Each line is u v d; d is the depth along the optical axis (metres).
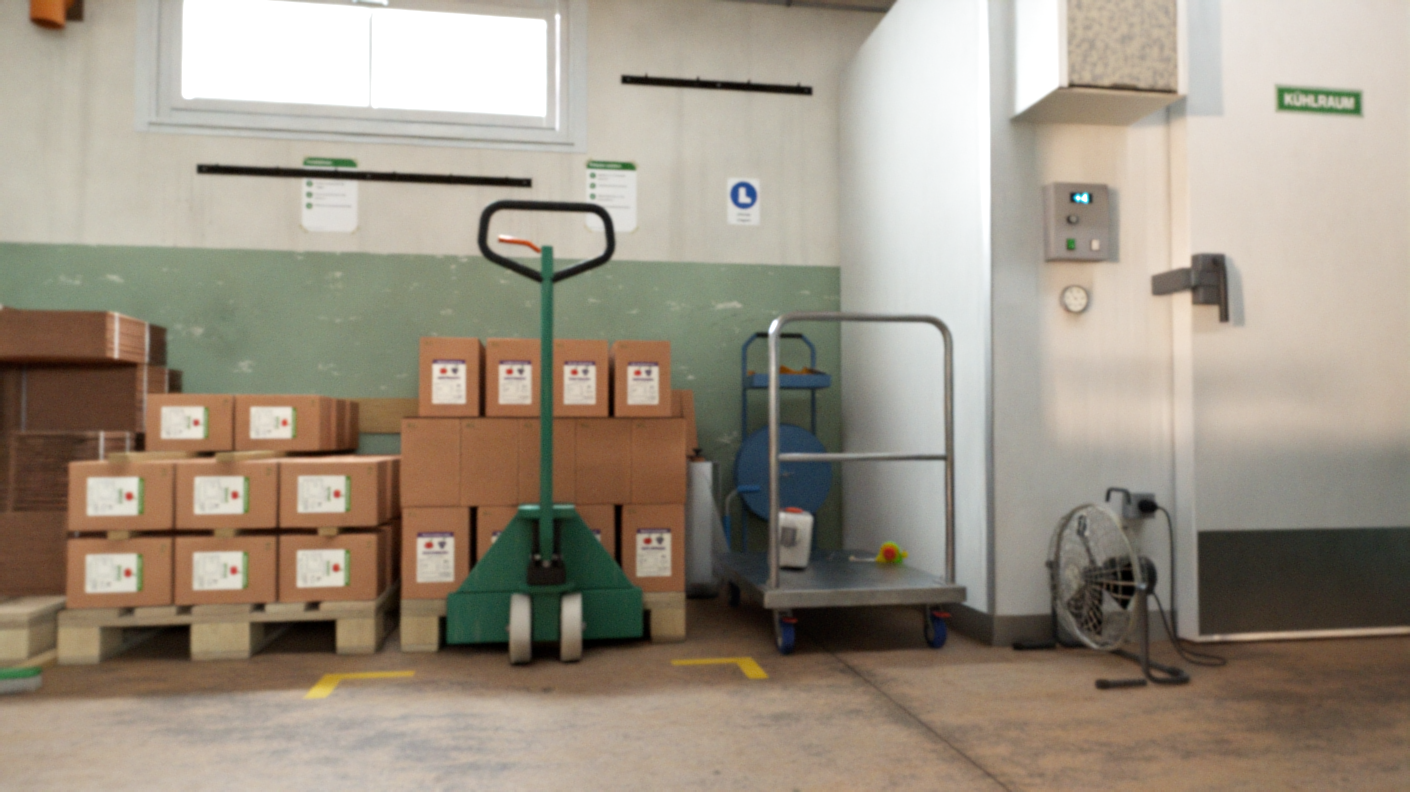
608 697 2.164
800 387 3.781
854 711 2.050
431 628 2.627
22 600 2.637
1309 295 2.775
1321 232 2.788
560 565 2.443
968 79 2.852
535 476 2.722
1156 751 1.787
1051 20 2.493
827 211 4.120
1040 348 2.723
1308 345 2.769
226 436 3.037
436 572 2.661
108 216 3.640
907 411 3.332
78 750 1.802
